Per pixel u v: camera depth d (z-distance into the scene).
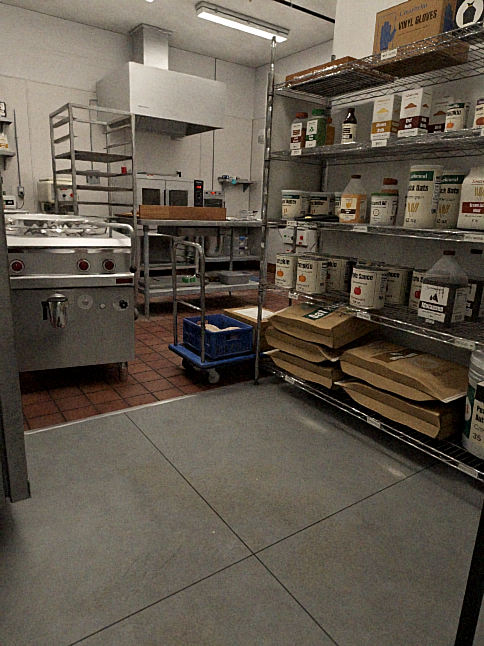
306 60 6.209
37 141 5.639
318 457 1.936
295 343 2.393
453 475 1.845
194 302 4.902
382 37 1.878
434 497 1.696
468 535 1.501
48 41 5.461
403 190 2.253
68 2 5.029
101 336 2.476
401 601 1.235
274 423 2.225
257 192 7.444
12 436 1.284
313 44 5.990
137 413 2.269
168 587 1.248
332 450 1.997
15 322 2.280
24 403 2.326
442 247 2.115
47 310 2.323
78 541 1.402
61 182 5.252
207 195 6.564
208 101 5.550
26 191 5.696
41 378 2.658
